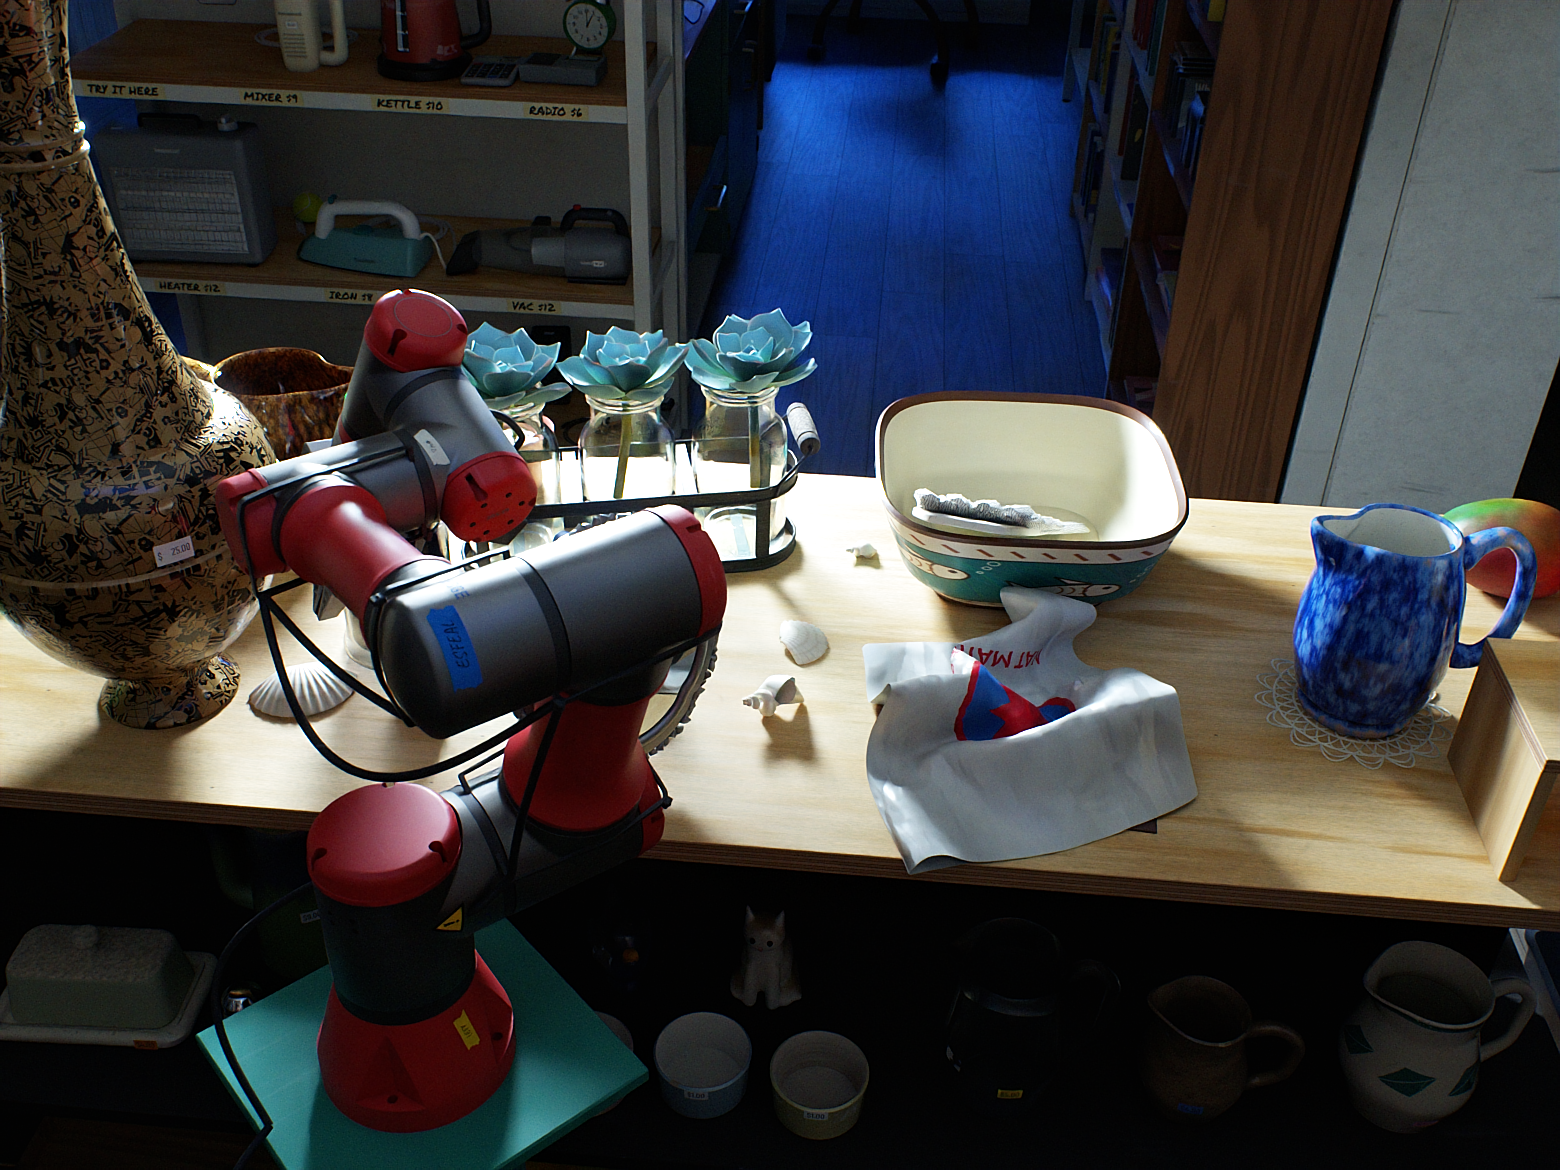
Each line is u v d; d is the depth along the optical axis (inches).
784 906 59.62
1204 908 57.66
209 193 119.67
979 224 191.44
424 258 123.55
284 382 57.93
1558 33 104.21
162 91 114.83
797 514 58.13
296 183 135.20
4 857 62.10
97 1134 70.04
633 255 118.71
